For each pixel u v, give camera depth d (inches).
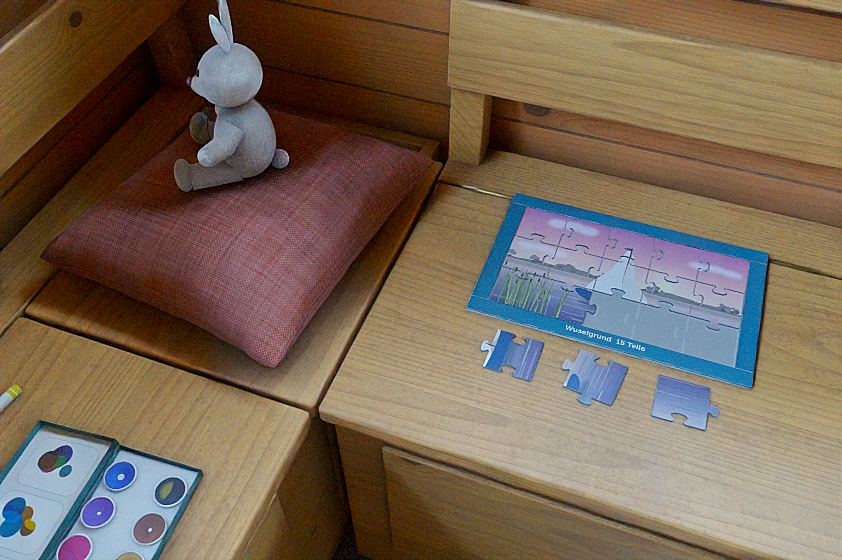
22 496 29.96
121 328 35.31
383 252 38.04
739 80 33.13
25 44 34.40
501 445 31.24
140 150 43.22
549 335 34.68
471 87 38.02
